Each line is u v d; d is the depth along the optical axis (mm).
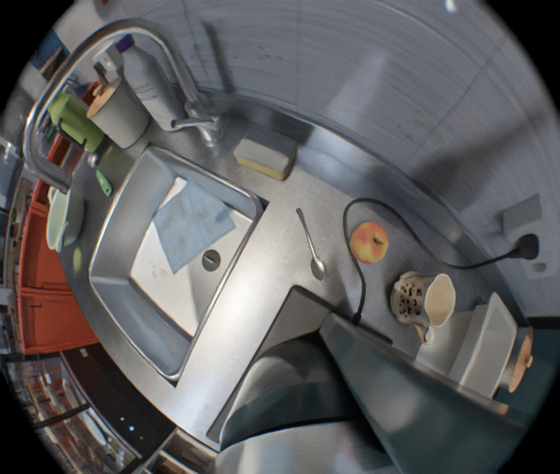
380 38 104
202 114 262
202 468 732
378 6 70
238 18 139
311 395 117
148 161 378
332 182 318
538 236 68
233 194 355
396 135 210
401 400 56
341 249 298
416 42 83
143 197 417
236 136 343
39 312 377
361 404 81
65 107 164
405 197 289
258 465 53
